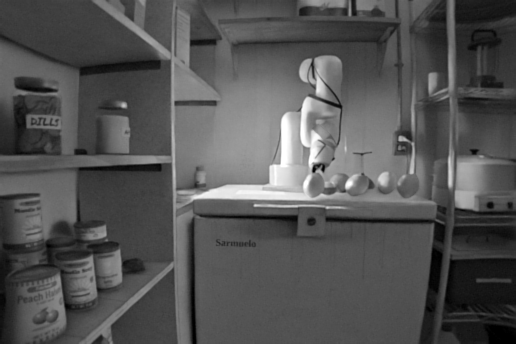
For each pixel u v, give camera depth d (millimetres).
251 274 962
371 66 1396
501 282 1077
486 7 1127
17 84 457
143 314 907
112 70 853
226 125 1483
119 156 598
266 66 1444
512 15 1210
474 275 1082
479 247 1120
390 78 1392
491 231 1390
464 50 1343
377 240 915
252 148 1479
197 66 1476
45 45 664
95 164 521
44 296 447
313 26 1232
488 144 1364
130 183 879
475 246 1137
